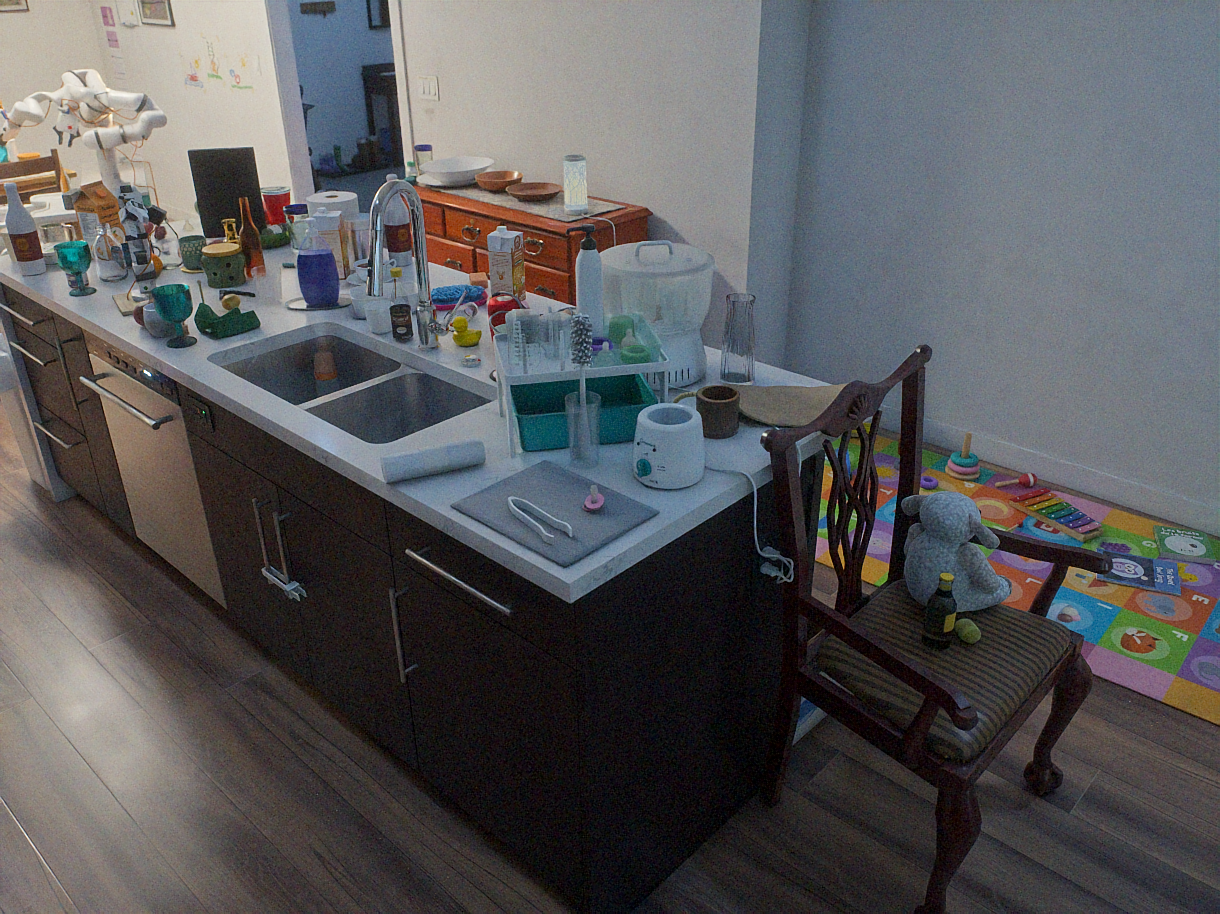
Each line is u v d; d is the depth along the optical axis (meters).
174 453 2.768
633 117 4.176
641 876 2.116
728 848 2.279
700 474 1.900
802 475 2.092
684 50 3.886
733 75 3.772
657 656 1.889
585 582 1.650
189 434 2.641
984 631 2.167
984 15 3.384
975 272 3.713
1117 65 3.160
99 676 2.846
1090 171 3.320
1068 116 3.310
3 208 4.774
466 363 2.444
